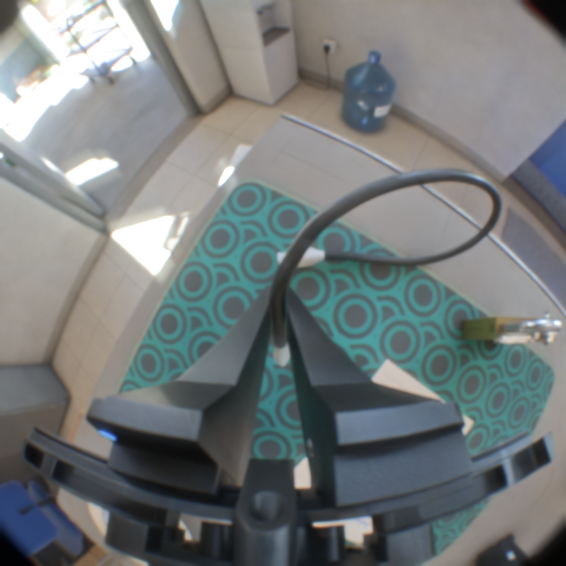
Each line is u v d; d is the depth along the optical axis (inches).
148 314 7.97
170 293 7.85
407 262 6.98
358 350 6.95
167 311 7.75
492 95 27.49
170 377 7.37
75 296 50.03
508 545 3.51
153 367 7.48
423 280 7.07
